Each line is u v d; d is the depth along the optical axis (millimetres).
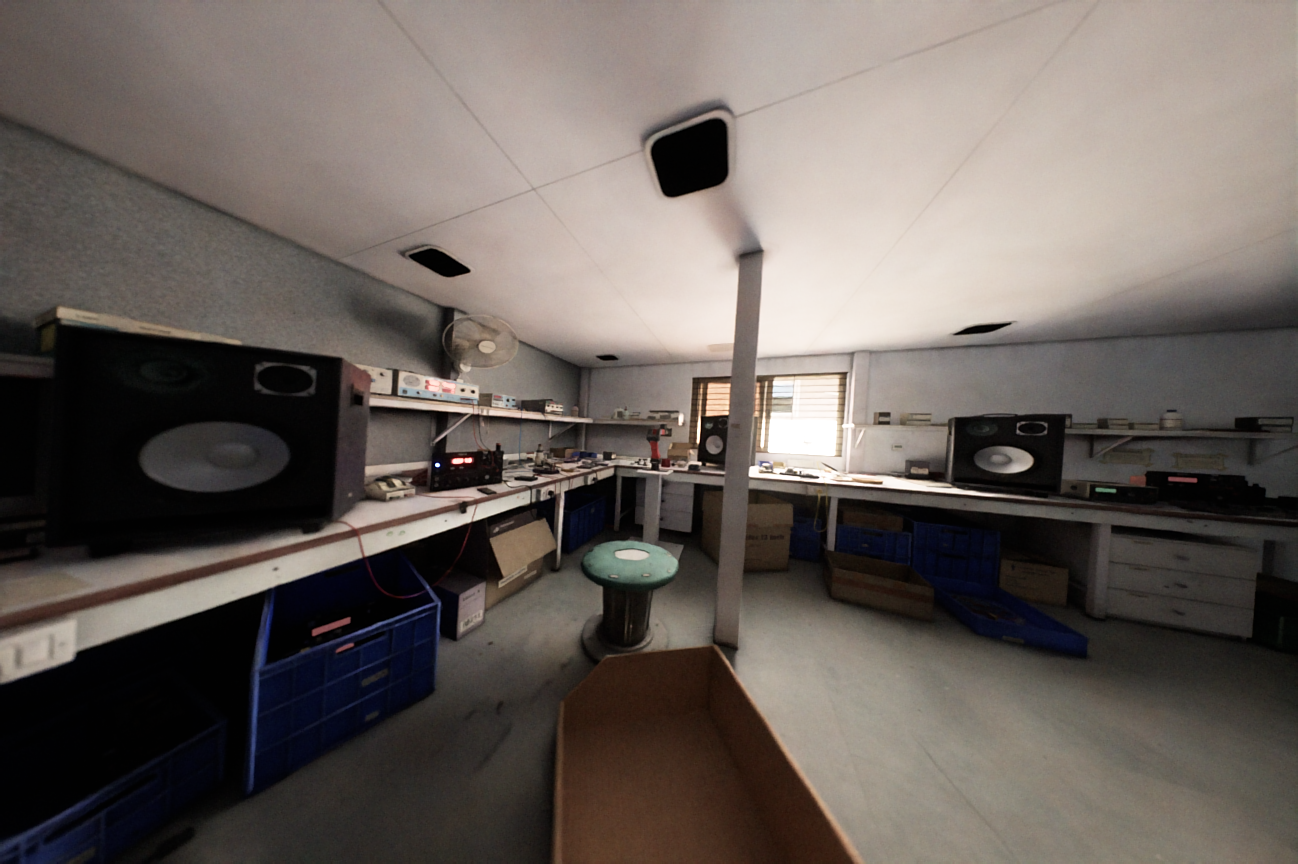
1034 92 633
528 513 1707
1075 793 750
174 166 898
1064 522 1733
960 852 634
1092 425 1947
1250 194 864
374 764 759
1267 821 706
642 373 3350
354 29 570
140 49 613
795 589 1704
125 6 549
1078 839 662
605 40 573
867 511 2018
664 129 733
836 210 979
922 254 1194
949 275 1337
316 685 762
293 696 725
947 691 1043
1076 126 697
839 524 2055
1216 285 1342
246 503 694
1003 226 1025
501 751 800
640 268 1369
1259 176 807
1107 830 679
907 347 2388
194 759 669
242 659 1074
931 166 811
